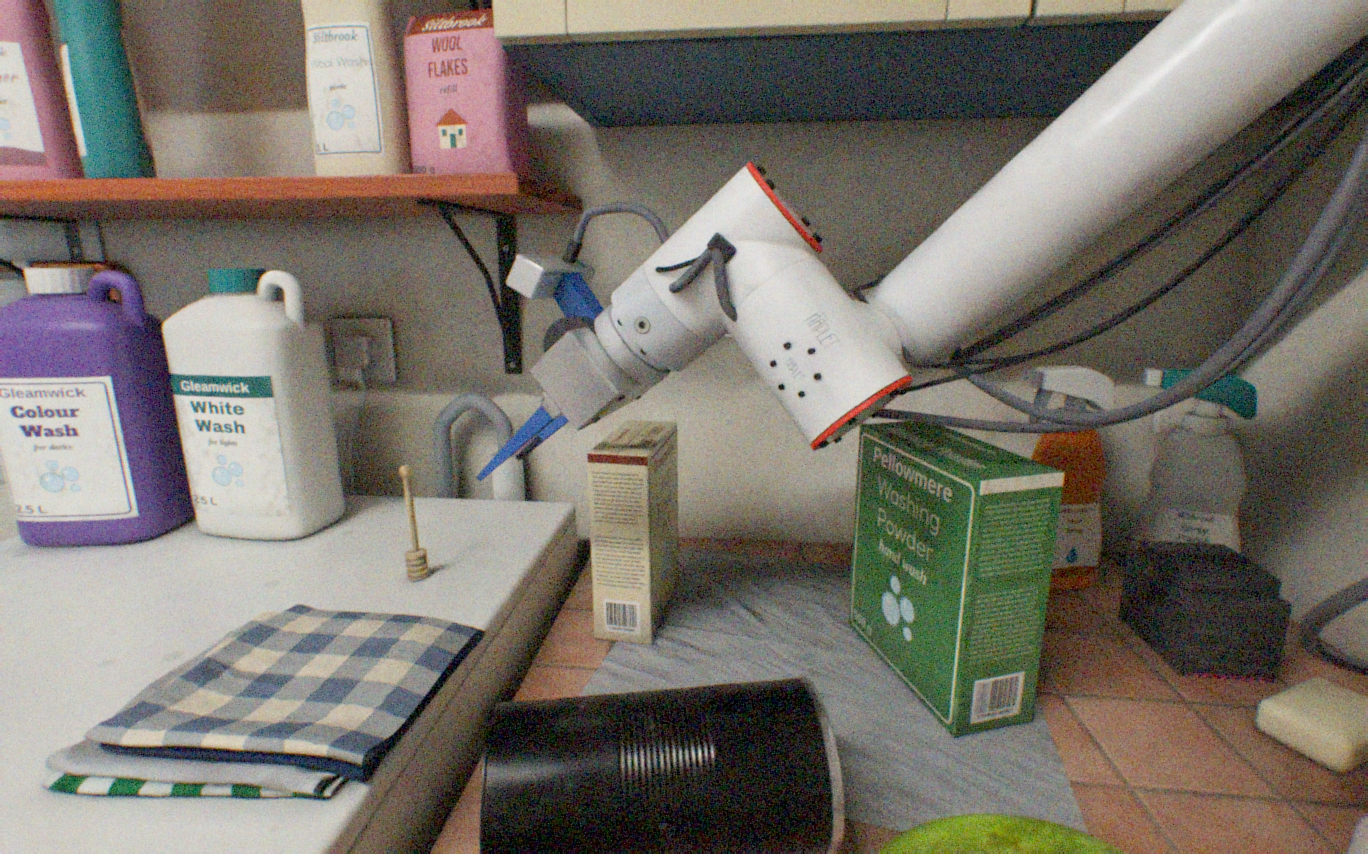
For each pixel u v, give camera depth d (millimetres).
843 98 637
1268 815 432
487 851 335
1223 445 668
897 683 563
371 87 626
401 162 655
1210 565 586
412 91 646
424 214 777
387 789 382
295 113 799
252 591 584
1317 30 320
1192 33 342
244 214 761
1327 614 296
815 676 572
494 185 570
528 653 633
